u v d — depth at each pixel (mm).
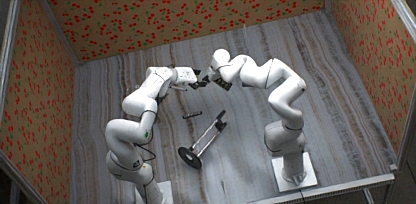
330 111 2630
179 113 2789
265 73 2012
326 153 2477
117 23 2971
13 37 2205
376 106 2557
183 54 3073
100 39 3048
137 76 3021
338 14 2918
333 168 2419
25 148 2154
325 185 2370
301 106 2681
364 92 2669
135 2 2871
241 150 2570
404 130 2128
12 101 2123
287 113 1962
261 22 3121
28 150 2181
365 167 2394
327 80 2761
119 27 2996
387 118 2419
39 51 2579
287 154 2262
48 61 2685
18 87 2216
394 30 2079
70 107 2898
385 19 2157
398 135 2310
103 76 3069
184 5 2936
